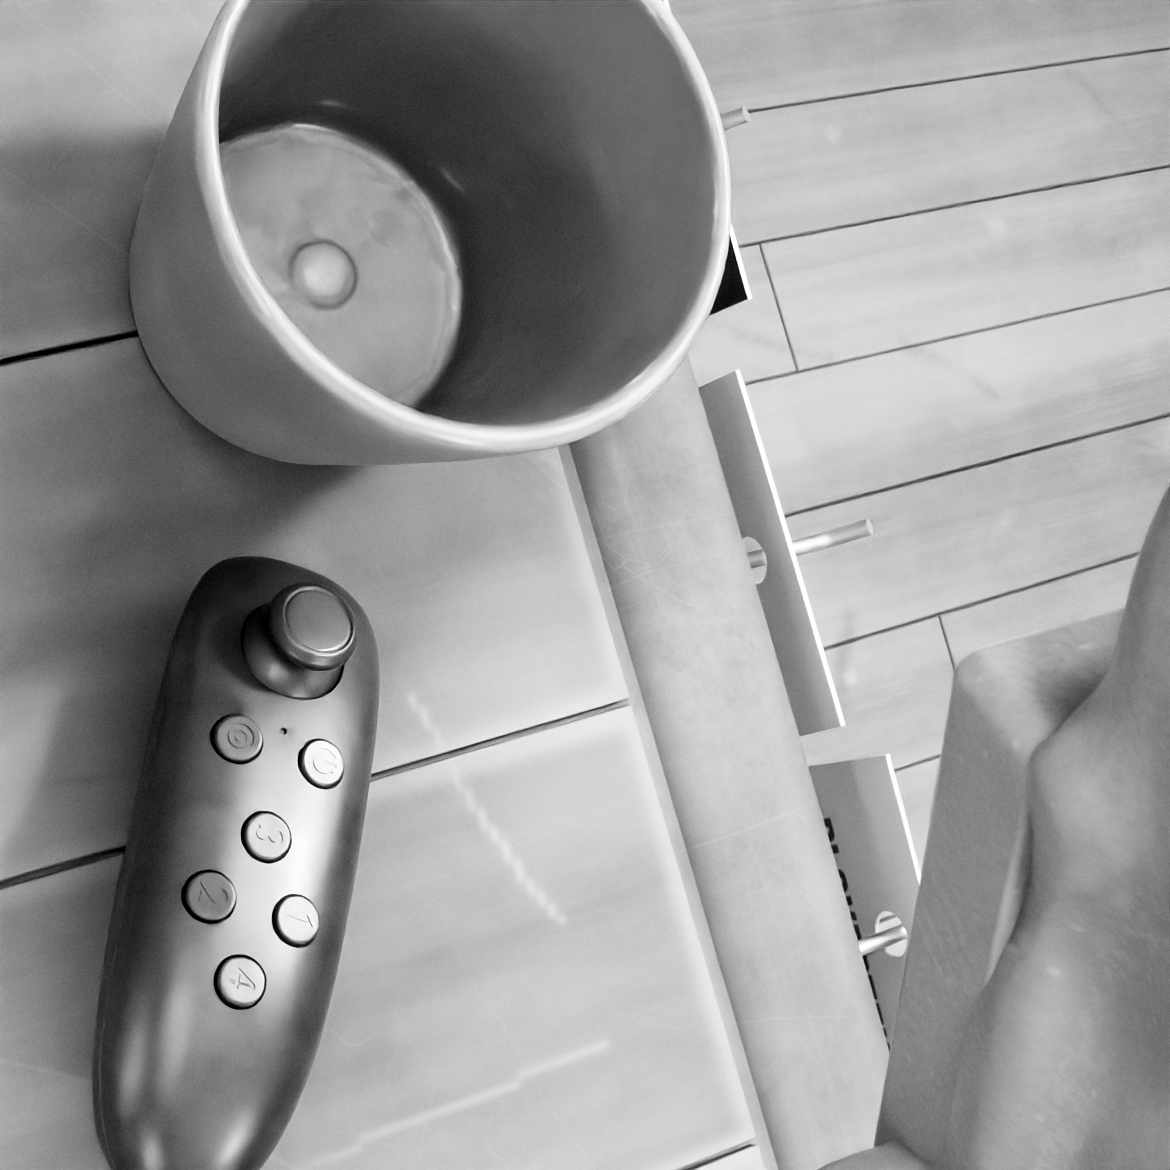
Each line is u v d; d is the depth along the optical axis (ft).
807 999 1.837
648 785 1.809
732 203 5.367
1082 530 5.643
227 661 1.586
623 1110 1.760
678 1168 1.772
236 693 1.577
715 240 1.534
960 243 5.620
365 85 1.703
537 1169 1.725
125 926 1.515
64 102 1.694
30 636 1.627
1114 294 5.796
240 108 1.685
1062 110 5.818
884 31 5.625
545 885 1.762
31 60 1.687
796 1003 1.833
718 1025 1.804
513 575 1.788
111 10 1.719
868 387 5.445
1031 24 5.822
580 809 1.783
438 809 1.735
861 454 5.410
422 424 1.426
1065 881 0.260
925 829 5.332
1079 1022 0.271
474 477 1.786
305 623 1.577
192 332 1.525
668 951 1.795
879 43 5.613
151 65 1.726
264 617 1.610
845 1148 1.832
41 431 1.652
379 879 1.708
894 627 5.392
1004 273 5.662
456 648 1.759
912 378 5.501
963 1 5.742
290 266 1.718
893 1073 0.316
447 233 1.775
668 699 1.829
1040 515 5.597
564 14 1.580
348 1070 1.676
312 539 1.725
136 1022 1.490
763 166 5.418
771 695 1.867
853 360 5.443
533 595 1.792
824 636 5.297
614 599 1.834
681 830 1.828
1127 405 5.760
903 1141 0.318
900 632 5.382
